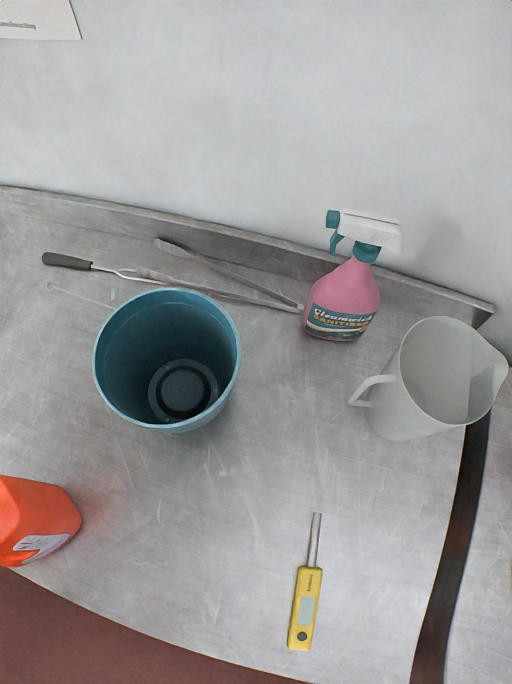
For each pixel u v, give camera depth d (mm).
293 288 687
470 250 507
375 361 629
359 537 515
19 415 591
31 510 389
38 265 715
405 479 548
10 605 1166
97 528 521
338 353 636
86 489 545
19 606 1166
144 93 442
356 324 580
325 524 525
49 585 479
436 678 433
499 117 318
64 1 338
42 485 474
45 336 651
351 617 464
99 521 525
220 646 449
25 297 685
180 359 628
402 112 364
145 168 575
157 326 558
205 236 661
